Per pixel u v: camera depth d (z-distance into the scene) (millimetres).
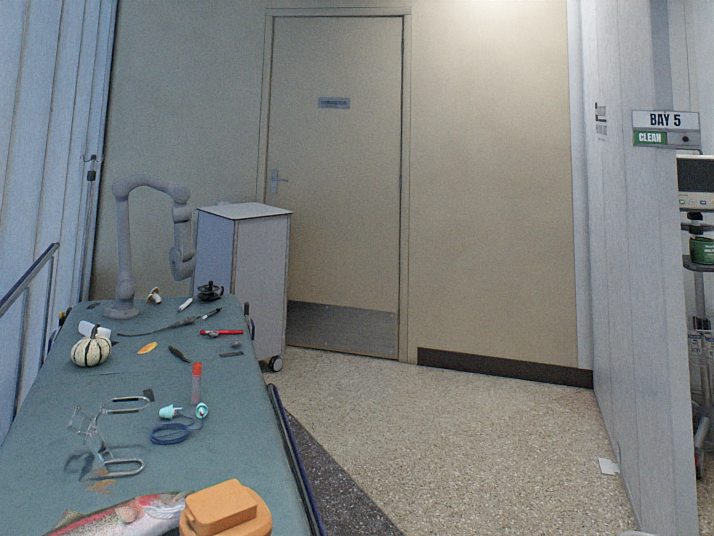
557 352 3473
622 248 2520
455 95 3864
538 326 3520
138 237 4234
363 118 4001
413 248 3766
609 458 2719
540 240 3596
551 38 3779
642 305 2168
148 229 4226
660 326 1916
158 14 4501
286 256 3610
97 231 4320
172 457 1346
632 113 1948
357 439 2808
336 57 4120
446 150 3819
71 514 1098
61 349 1903
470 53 3886
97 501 1191
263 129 4143
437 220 3760
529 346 3514
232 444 1405
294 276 3934
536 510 2349
